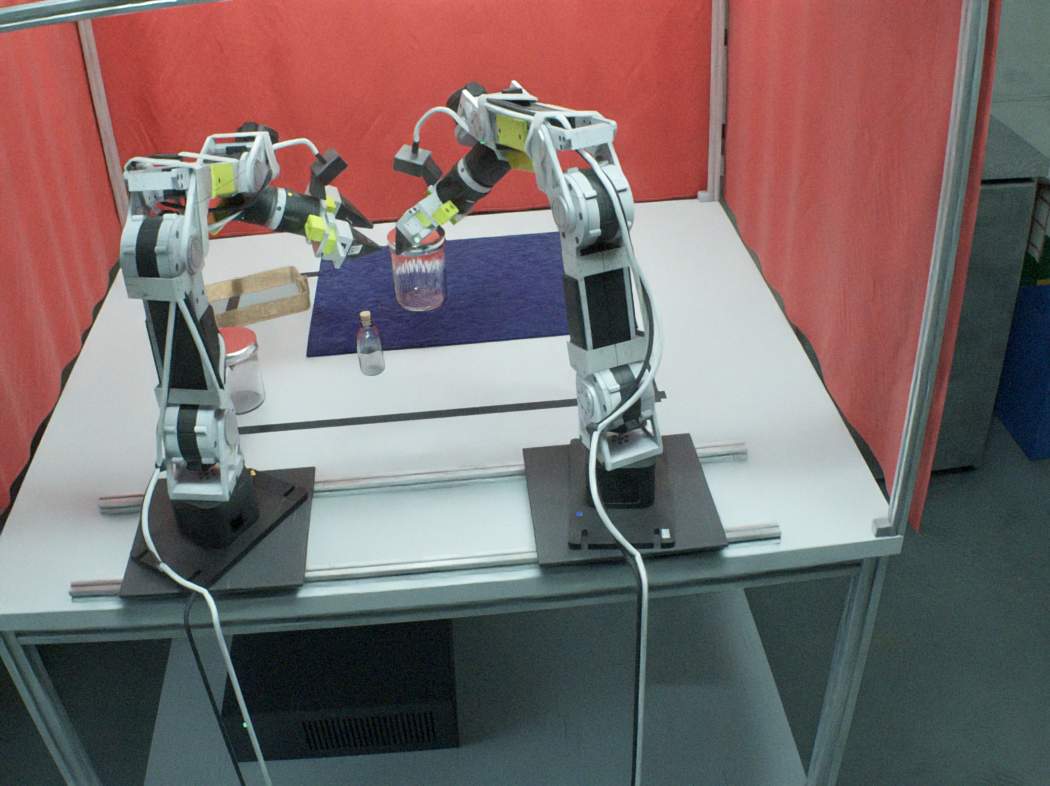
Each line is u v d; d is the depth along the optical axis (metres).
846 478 1.428
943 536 2.611
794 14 1.592
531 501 1.383
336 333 1.799
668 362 1.685
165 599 1.295
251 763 1.875
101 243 2.003
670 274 1.921
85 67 1.917
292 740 1.851
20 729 2.218
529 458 1.458
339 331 1.803
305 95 2.004
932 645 2.316
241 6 1.905
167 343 1.182
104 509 1.432
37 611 1.280
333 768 1.864
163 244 1.137
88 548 1.378
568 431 1.549
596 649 2.078
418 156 1.507
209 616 1.302
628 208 1.209
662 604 2.170
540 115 1.217
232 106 2.002
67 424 1.620
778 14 1.654
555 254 1.996
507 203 2.166
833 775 1.612
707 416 1.562
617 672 2.026
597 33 1.994
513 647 2.094
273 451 1.541
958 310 1.156
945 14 1.089
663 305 1.832
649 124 2.094
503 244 2.040
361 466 1.503
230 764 1.873
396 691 1.843
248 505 1.338
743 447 1.464
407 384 1.669
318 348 1.762
